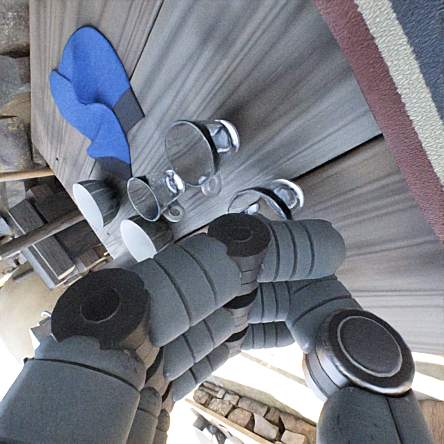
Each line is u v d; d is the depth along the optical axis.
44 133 0.594
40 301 1.684
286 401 2.199
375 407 0.081
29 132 0.792
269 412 2.379
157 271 0.081
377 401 0.082
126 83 0.324
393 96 0.151
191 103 0.278
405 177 0.166
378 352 0.091
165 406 0.120
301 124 0.215
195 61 0.249
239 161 0.275
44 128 0.579
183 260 0.085
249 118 0.243
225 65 0.232
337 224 0.237
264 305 0.119
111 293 0.074
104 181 0.511
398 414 0.079
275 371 2.064
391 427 0.077
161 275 0.080
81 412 0.053
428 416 1.180
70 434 0.050
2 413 0.053
